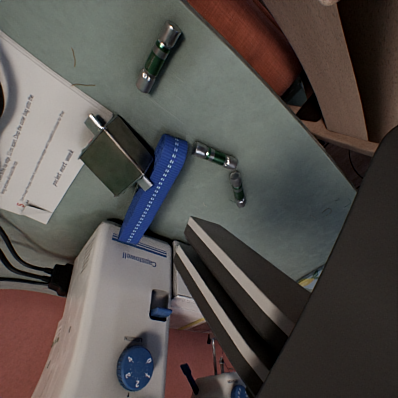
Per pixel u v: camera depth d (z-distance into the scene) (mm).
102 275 267
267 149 260
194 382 390
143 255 318
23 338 491
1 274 429
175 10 160
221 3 310
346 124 310
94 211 315
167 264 338
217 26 327
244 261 75
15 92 192
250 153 262
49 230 339
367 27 207
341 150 1269
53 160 246
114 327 254
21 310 507
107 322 251
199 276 81
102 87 196
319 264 502
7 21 164
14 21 164
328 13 214
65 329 282
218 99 213
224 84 203
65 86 191
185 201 314
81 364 221
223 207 330
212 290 75
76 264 347
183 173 277
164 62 186
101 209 313
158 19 163
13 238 348
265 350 58
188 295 332
